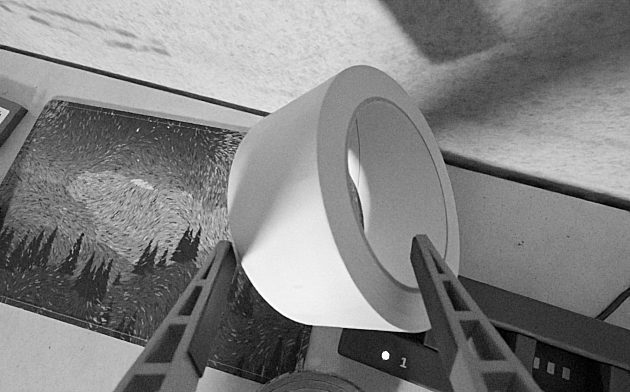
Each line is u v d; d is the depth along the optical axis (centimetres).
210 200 42.7
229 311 37.9
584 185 37.7
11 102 50.2
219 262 11.3
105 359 37.9
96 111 49.2
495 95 29.2
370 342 31.2
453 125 35.3
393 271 15.2
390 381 34.3
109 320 38.9
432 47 26.5
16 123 50.0
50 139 48.4
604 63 22.9
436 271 10.3
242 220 11.7
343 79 11.4
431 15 23.9
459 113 33.1
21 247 43.2
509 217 38.6
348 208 9.9
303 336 36.2
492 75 27.2
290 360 35.6
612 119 27.3
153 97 49.5
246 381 35.7
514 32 22.9
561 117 29.0
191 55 39.8
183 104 48.5
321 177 9.3
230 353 36.4
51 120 49.5
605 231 37.0
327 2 25.9
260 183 11.1
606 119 27.5
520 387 7.4
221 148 45.0
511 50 24.4
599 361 30.4
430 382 29.7
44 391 37.4
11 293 41.2
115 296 39.8
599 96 25.6
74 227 43.3
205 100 50.6
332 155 9.9
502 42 24.0
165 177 44.4
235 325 37.3
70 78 52.3
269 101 44.1
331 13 26.8
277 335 36.5
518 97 28.5
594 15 20.1
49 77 52.9
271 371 35.4
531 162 36.9
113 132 47.7
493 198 39.5
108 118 48.6
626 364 27.7
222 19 31.9
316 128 9.7
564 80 25.3
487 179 40.3
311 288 10.5
